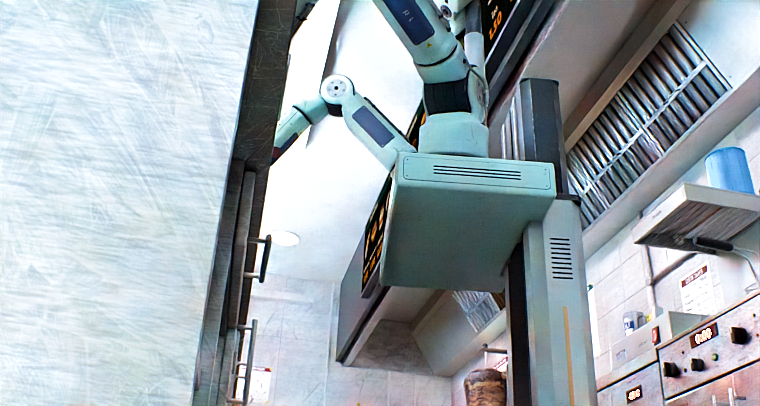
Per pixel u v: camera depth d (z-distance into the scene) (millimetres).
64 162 615
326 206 5155
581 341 1362
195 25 718
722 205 2327
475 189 1377
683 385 1853
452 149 1427
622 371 2164
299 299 6159
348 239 5616
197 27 717
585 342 1364
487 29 2729
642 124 3115
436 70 1425
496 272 1712
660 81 2944
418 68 1442
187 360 561
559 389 1313
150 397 541
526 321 1452
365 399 5970
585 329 1380
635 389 2078
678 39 2784
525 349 1447
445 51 1392
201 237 613
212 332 999
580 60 3220
